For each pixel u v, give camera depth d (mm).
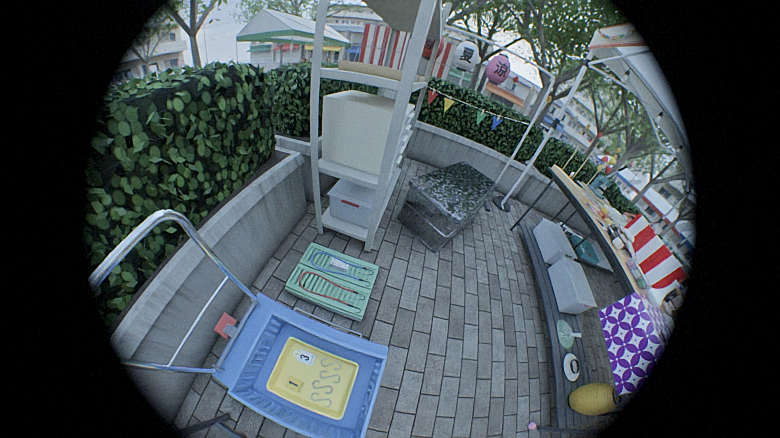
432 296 952
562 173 1000
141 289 227
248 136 559
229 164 522
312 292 747
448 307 918
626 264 454
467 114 1628
